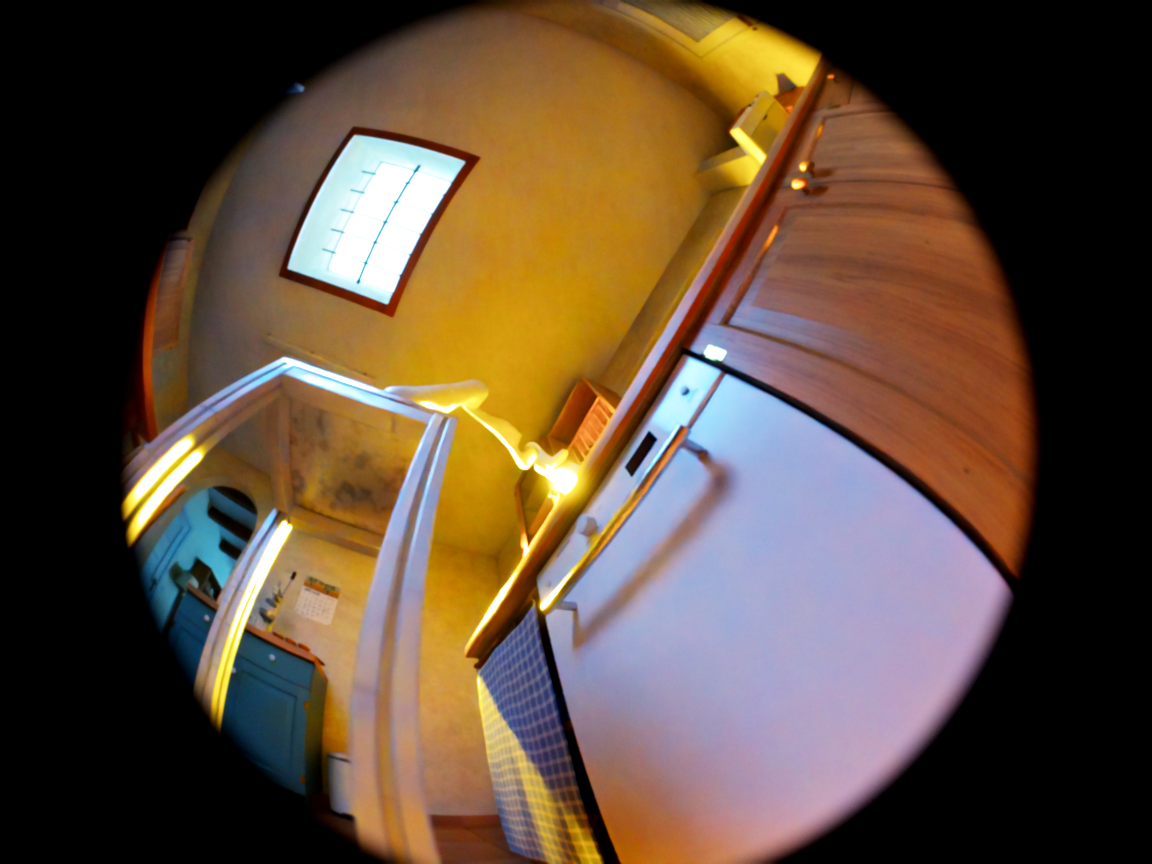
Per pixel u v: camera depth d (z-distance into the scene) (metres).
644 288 1.952
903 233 0.135
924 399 0.139
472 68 0.727
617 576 0.445
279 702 0.444
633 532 0.454
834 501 0.211
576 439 1.570
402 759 0.071
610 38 0.644
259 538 0.298
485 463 2.317
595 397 1.869
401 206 1.770
